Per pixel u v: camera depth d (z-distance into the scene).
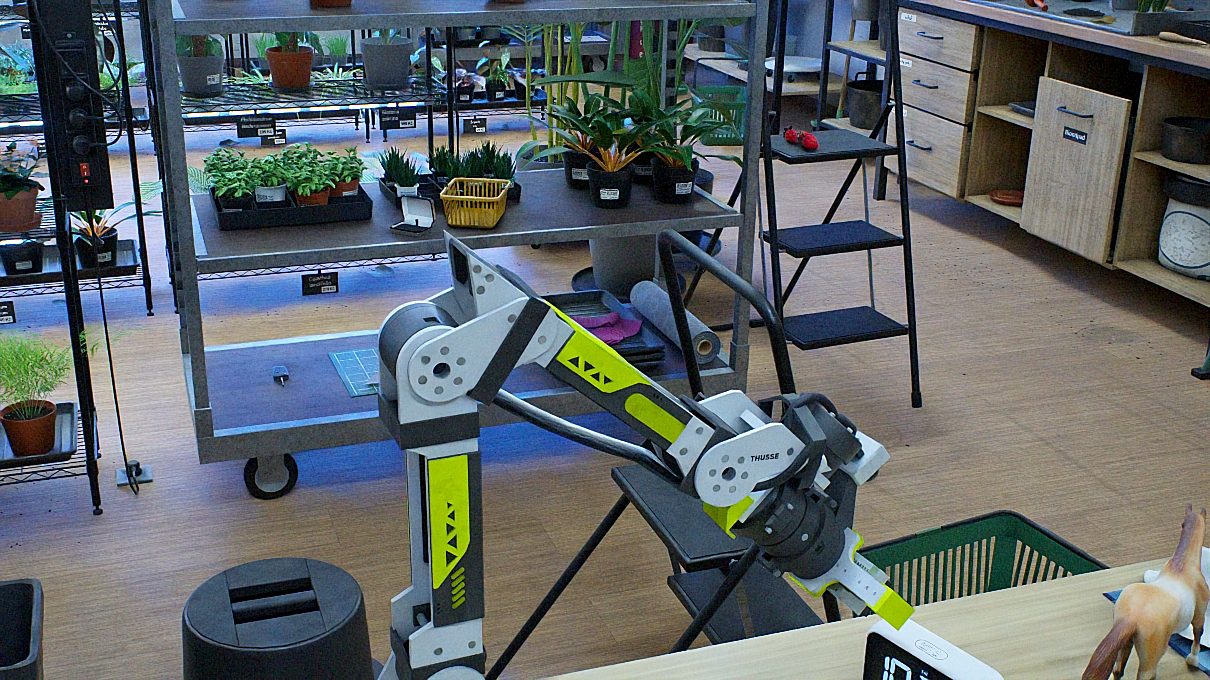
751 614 2.314
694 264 4.904
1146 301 4.600
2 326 4.203
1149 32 4.245
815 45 7.514
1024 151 5.236
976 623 1.350
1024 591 1.408
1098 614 1.369
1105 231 4.443
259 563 2.129
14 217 2.847
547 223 3.163
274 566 2.121
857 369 3.984
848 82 6.566
